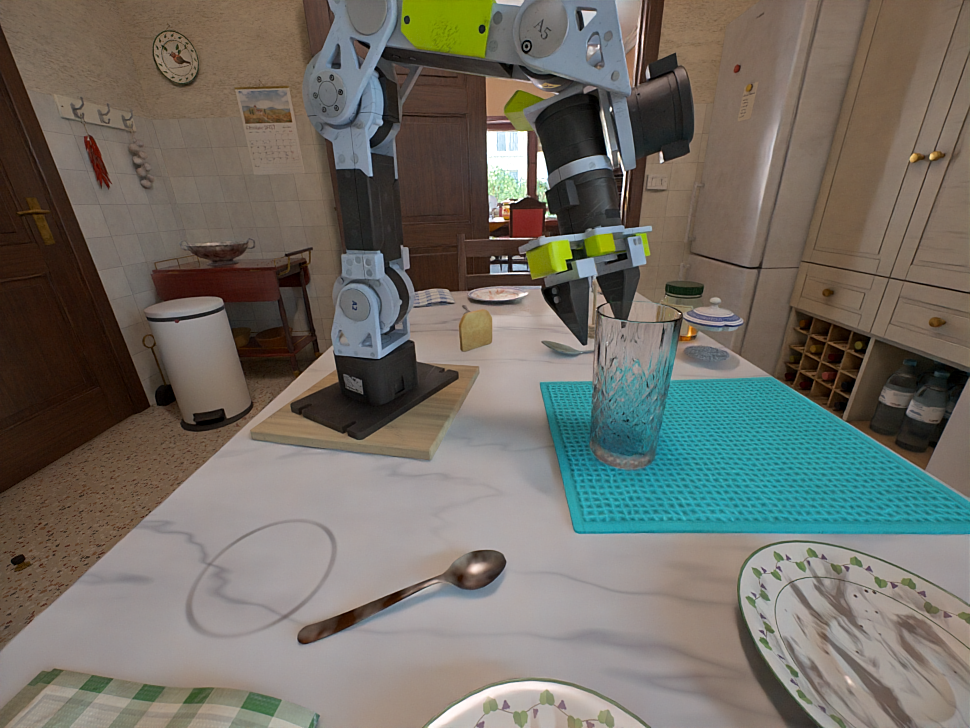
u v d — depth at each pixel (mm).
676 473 363
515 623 241
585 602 252
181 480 1544
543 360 634
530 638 232
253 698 195
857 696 197
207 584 271
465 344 673
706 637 230
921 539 291
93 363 1840
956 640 217
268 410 501
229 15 2012
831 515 311
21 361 1563
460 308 957
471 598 257
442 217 2233
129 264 2034
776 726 191
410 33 319
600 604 251
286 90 2129
